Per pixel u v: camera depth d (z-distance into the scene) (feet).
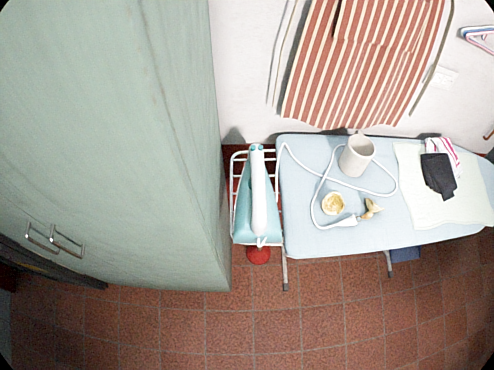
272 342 4.026
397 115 2.178
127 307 4.235
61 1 0.312
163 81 0.635
